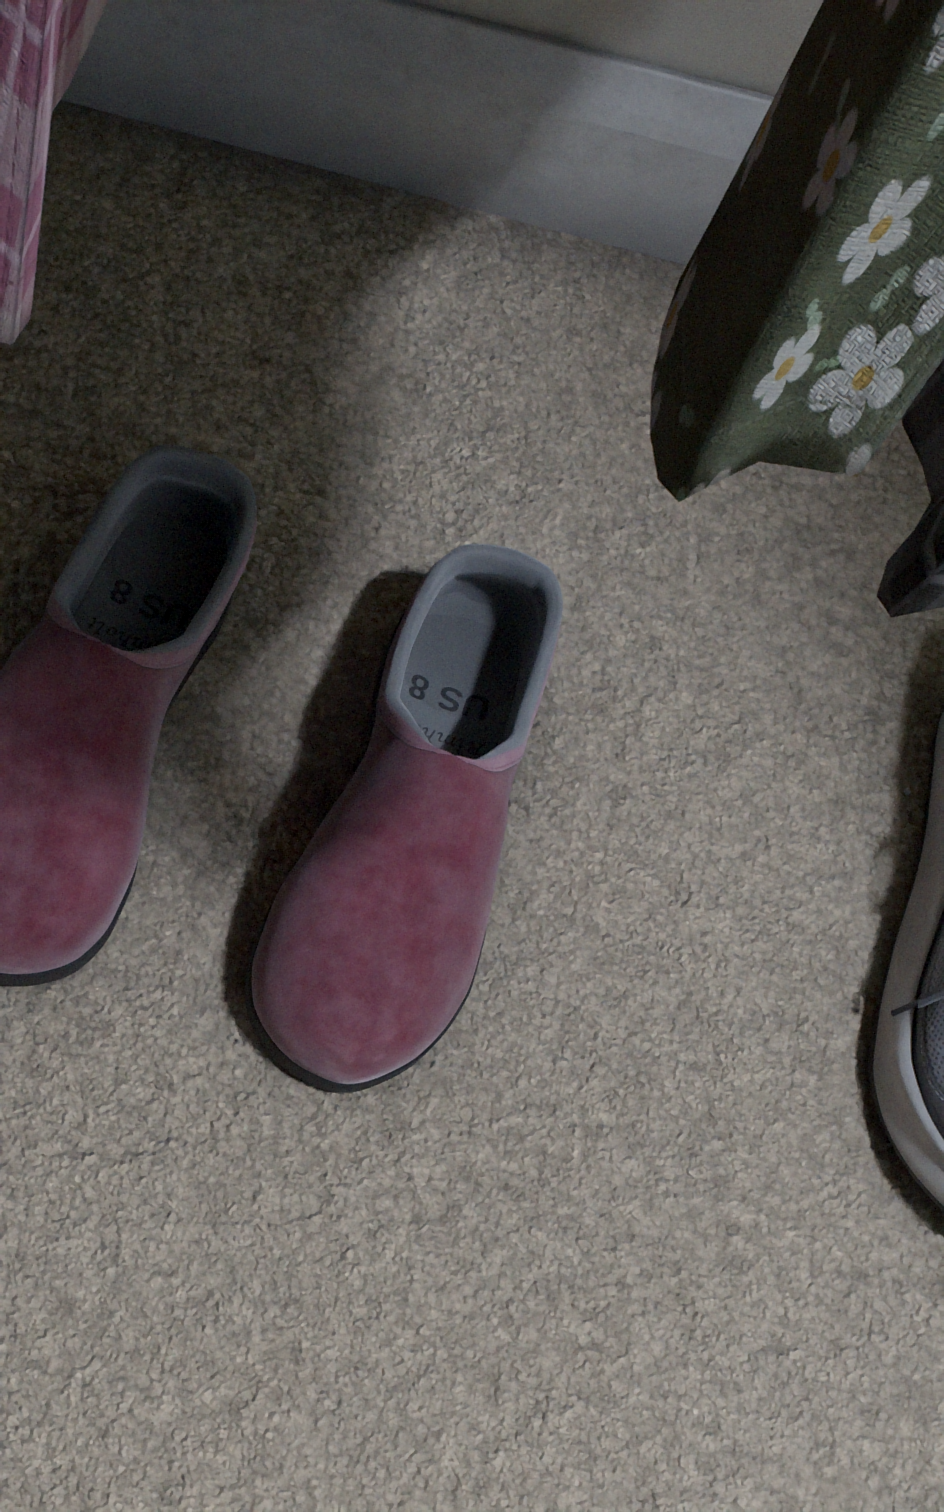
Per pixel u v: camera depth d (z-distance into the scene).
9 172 0.302
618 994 0.712
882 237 0.251
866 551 0.773
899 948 0.713
